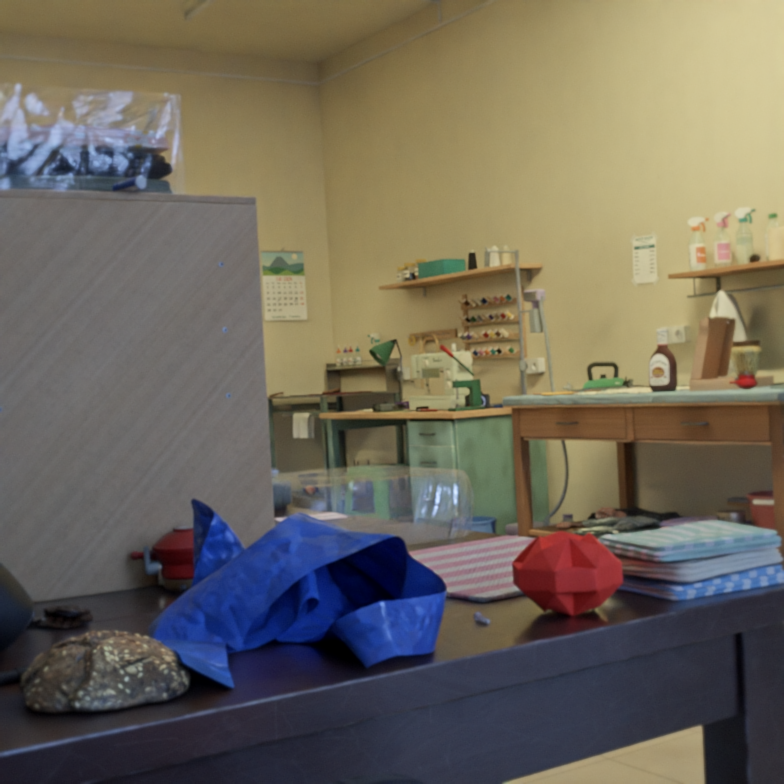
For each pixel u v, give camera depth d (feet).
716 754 3.821
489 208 21.031
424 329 22.924
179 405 4.436
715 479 16.980
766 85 15.839
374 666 2.972
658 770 9.041
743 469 16.540
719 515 14.277
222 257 4.540
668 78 17.311
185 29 22.780
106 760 2.522
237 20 22.412
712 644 3.669
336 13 22.339
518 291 18.722
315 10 22.081
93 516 4.254
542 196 19.817
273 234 25.156
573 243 19.240
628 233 18.182
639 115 17.845
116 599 4.127
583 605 3.417
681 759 9.260
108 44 23.307
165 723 2.594
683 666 3.601
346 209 25.112
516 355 20.462
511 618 3.457
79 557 4.223
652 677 3.532
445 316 22.322
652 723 3.529
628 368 18.341
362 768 2.998
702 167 16.867
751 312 16.276
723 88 16.461
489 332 20.817
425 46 22.393
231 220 4.563
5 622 3.271
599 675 3.422
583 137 18.903
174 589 4.207
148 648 2.830
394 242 23.640
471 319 21.270
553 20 19.339
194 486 4.462
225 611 3.264
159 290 4.403
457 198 21.808
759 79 15.930
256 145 24.983
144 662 2.768
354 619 2.960
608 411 15.559
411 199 23.060
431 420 20.219
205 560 3.607
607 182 18.504
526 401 16.789
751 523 16.467
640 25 17.717
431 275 21.624
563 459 19.729
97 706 2.657
